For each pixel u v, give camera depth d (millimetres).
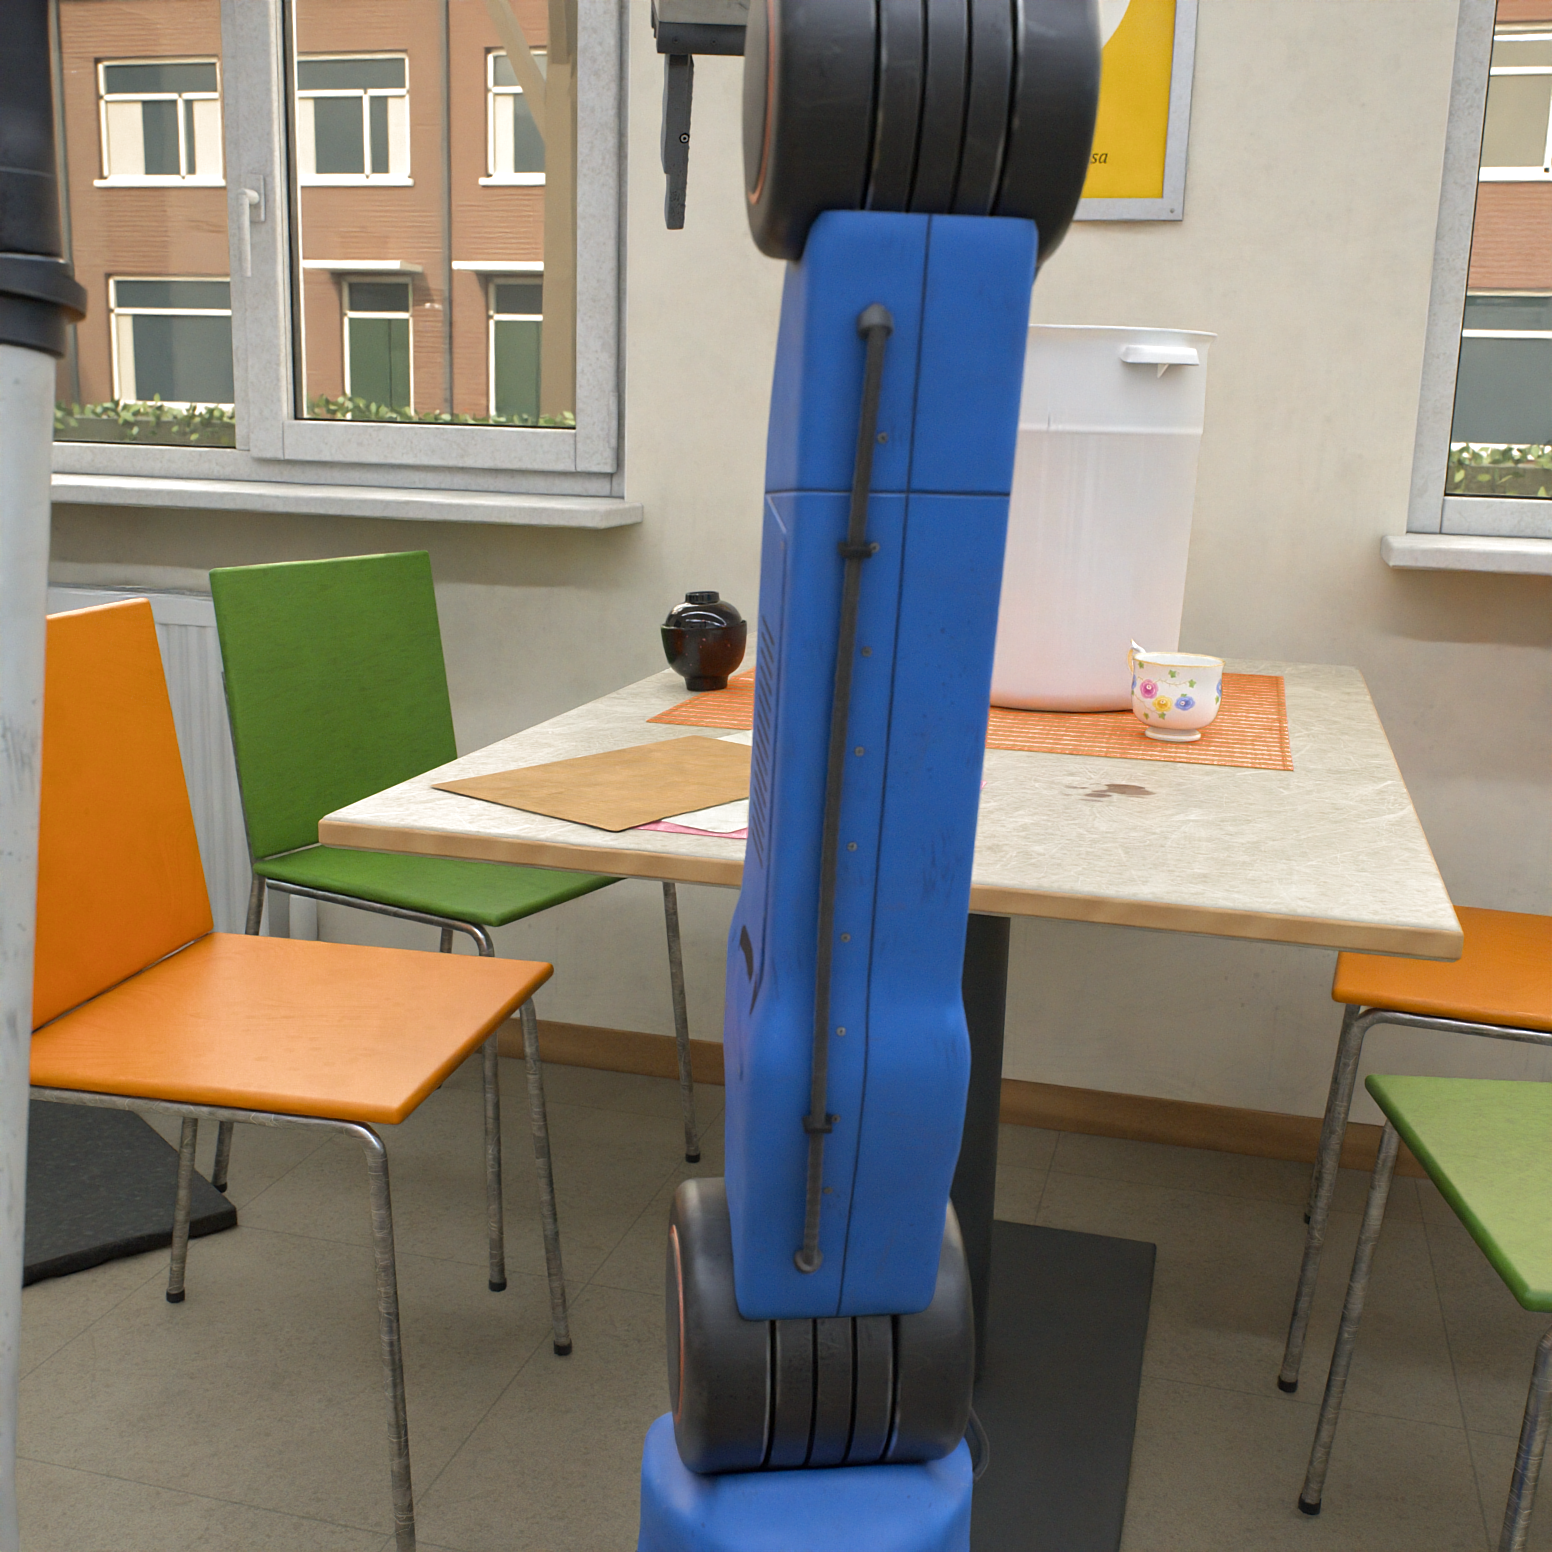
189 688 2726
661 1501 844
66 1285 2060
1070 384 1716
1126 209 2302
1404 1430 1842
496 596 2664
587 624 2633
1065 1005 2550
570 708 2667
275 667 2226
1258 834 1316
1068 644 1776
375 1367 1906
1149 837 1297
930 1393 810
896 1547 820
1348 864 1235
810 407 628
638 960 2719
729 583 2562
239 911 2778
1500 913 2126
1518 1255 1254
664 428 2543
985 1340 1884
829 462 635
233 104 2702
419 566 2462
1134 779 1501
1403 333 2257
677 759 1514
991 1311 2026
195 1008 1674
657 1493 849
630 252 2506
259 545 2754
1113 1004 2531
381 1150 1474
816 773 682
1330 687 2044
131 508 2803
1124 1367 1915
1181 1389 1908
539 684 2673
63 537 2846
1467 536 2334
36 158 595
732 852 1220
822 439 632
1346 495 2313
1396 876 1207
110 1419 1796
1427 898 1153
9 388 598
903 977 722
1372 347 2270
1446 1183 1373
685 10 1067
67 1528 1623
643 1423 1816
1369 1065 2450
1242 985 2476
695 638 1845
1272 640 2374
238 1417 1806
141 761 1799
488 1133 2052
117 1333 1959
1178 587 1830
